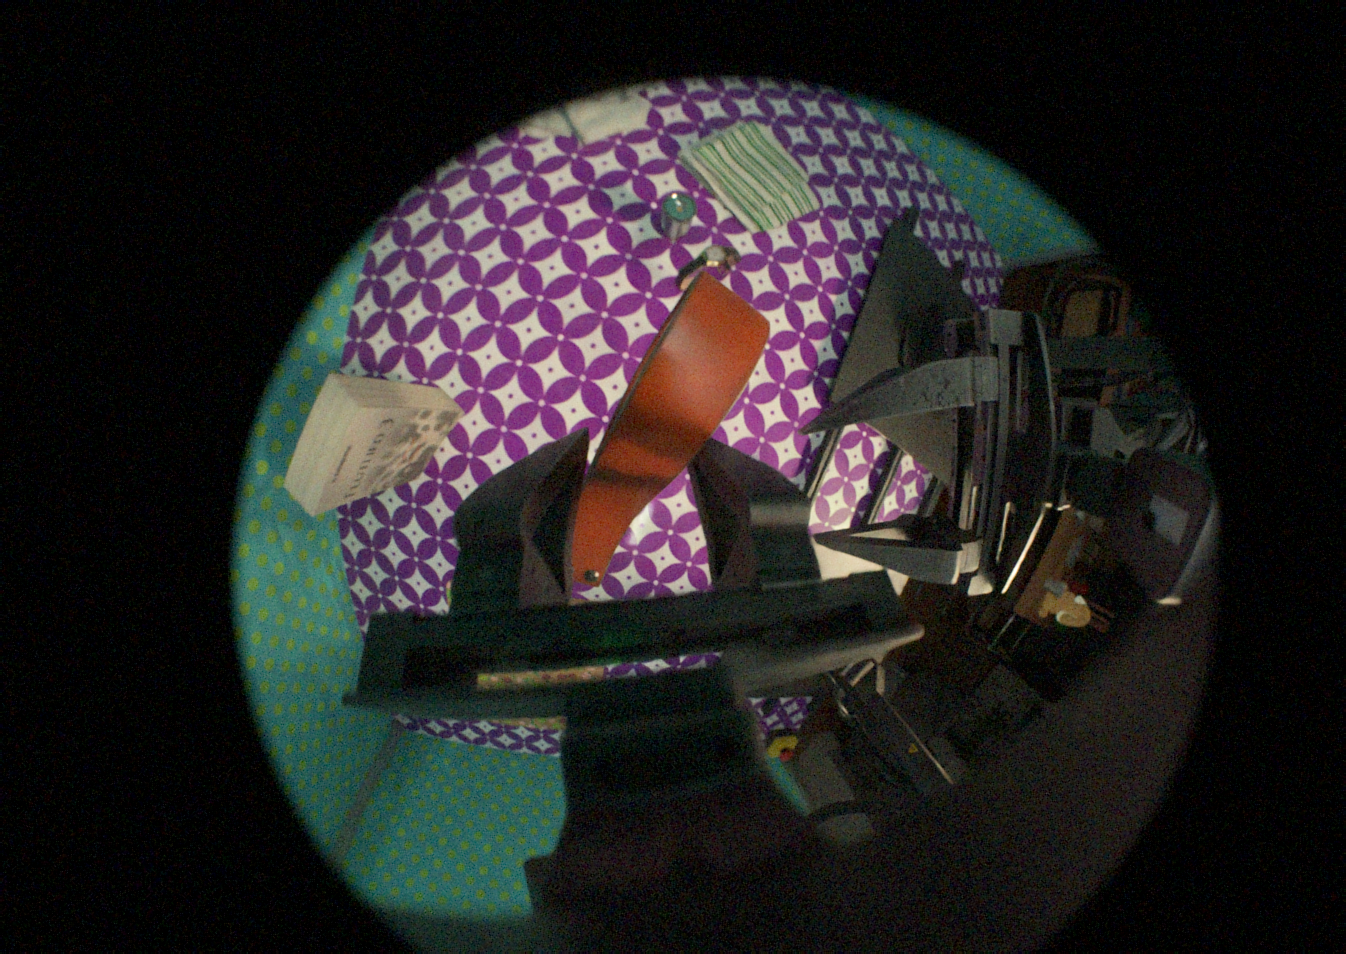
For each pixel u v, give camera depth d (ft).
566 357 0.949
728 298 0.251
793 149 0.654
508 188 0.501
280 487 0.452
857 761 5.972
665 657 0.301
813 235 0.919
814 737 7.619
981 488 0.385
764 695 2.076
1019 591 8.255
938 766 0.906
